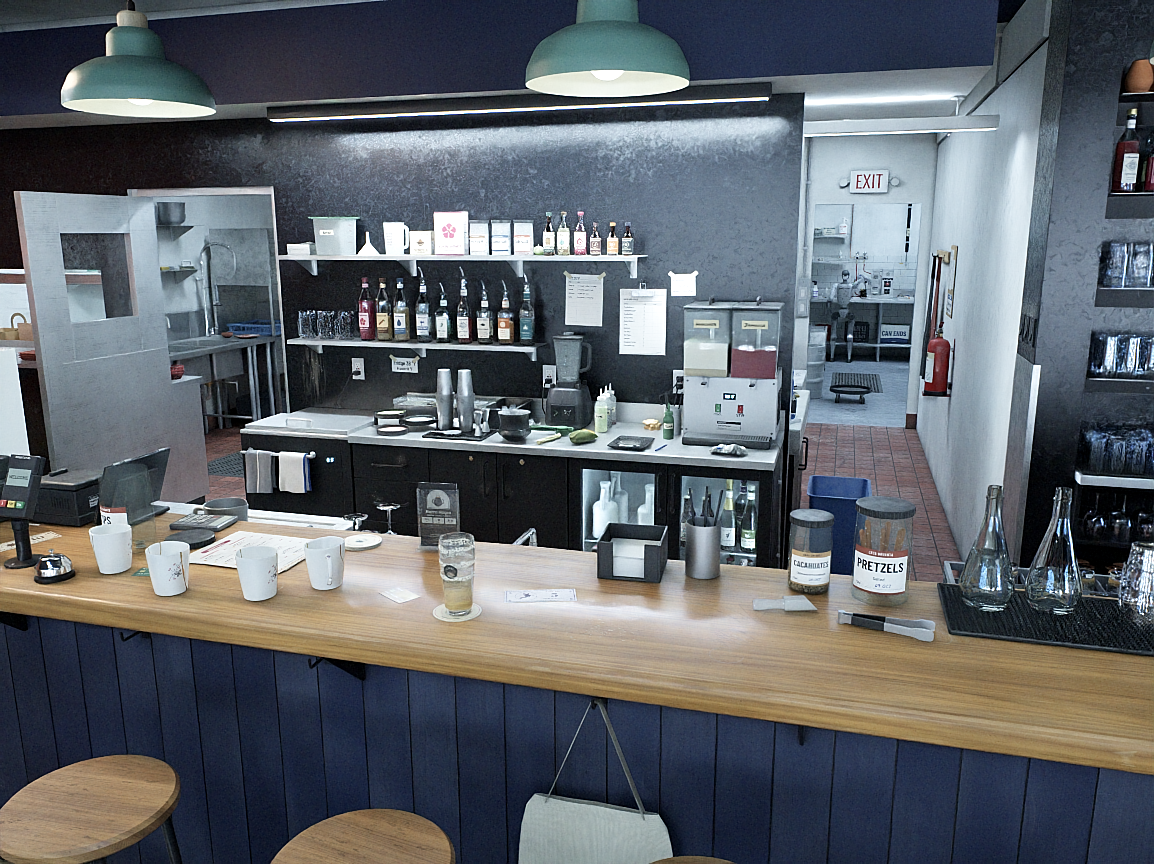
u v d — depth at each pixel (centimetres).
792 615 188.1
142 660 235.6
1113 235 364.4
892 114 480.8
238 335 848.1
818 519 196.3
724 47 365.5
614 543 215.9
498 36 390.0
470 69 396.4
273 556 196.1
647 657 169.8
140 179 509.7
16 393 344.5
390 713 216.9
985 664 166.4
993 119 412.5
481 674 172.7
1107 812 174.3
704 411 414.2
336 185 476.9
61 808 176.3
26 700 250.6
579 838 200.9
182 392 598.1
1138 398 374.1
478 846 217.8
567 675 167.4
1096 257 344.0
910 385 864.0
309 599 197.5
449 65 398.7
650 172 430.0
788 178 413.3
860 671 164.0
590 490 427.9
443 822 219.2
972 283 544.1
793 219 416.4
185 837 244.5
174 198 816.4
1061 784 175.7
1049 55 362.7
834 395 1053.8
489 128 447.4
